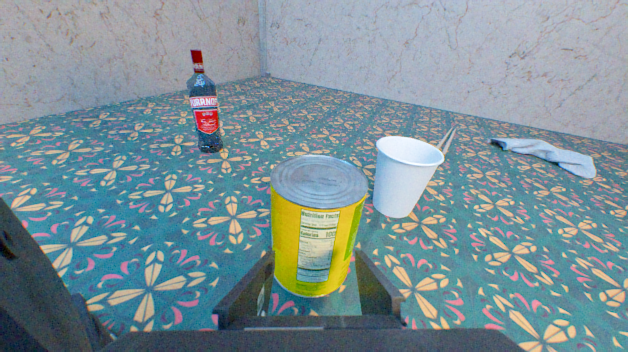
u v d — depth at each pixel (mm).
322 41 899
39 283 77
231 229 268
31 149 365
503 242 295
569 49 662
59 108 485
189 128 490
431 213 330
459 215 333
